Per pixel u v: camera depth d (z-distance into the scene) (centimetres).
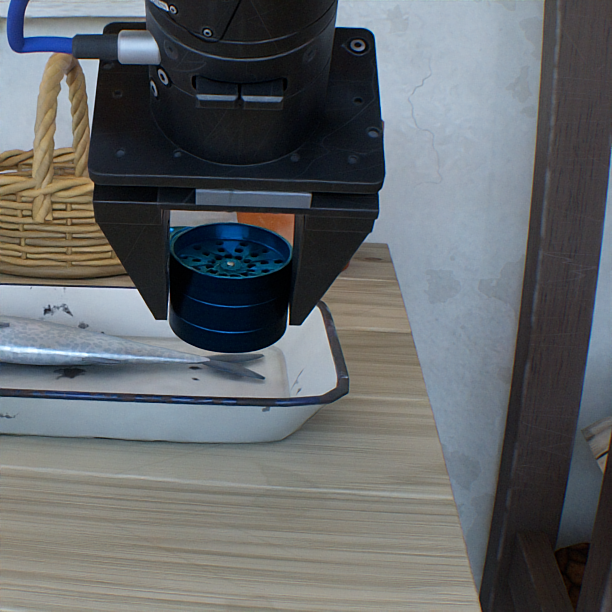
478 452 92.4
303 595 38.0
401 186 87.3
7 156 87.0
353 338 65.1
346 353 62.6
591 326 79.1
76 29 89.2
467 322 89.4
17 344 58.9
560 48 73.6
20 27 33.4
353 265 80.8
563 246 77.7
